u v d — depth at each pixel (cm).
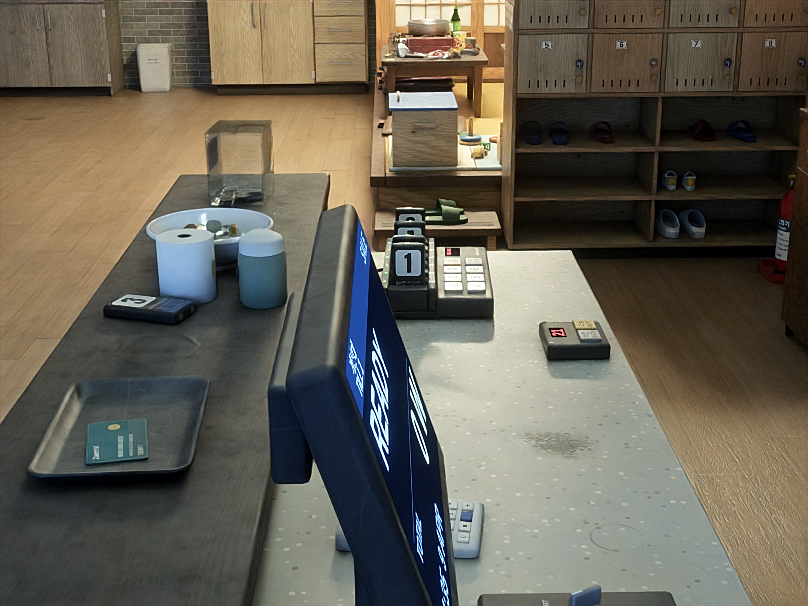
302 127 813.8
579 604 101.3
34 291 483.1
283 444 70.3
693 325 440.3
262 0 914.9
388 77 667.8
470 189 547.9
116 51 954.5
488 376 162.4
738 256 520.8
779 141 509.8
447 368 165.2
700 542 120.8
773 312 453.3
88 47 925.7
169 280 144.3
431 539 74.5
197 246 143.1
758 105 531.7
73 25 920.0
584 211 546.9
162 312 138.8
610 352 170.5
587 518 125.6
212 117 852.1
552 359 167.5
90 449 106.6
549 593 105.9
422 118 542.2
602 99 529.8
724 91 493.4
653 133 504.7
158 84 959.9
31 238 557.2
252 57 929.2
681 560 117.6
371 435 63.9
